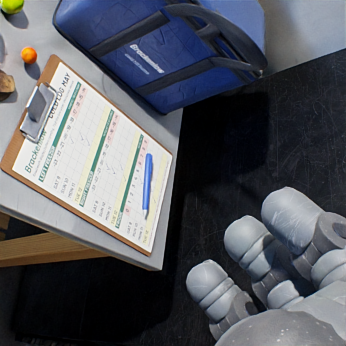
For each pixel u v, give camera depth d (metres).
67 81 0.679
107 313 1.103
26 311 1.354
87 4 0.629
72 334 1.159
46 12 0.674
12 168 0.574
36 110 0.608
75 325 1.166
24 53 0.594
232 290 0.169
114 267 1.158
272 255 0.158
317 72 0.973
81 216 0.655
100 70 0.751
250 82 0.731
